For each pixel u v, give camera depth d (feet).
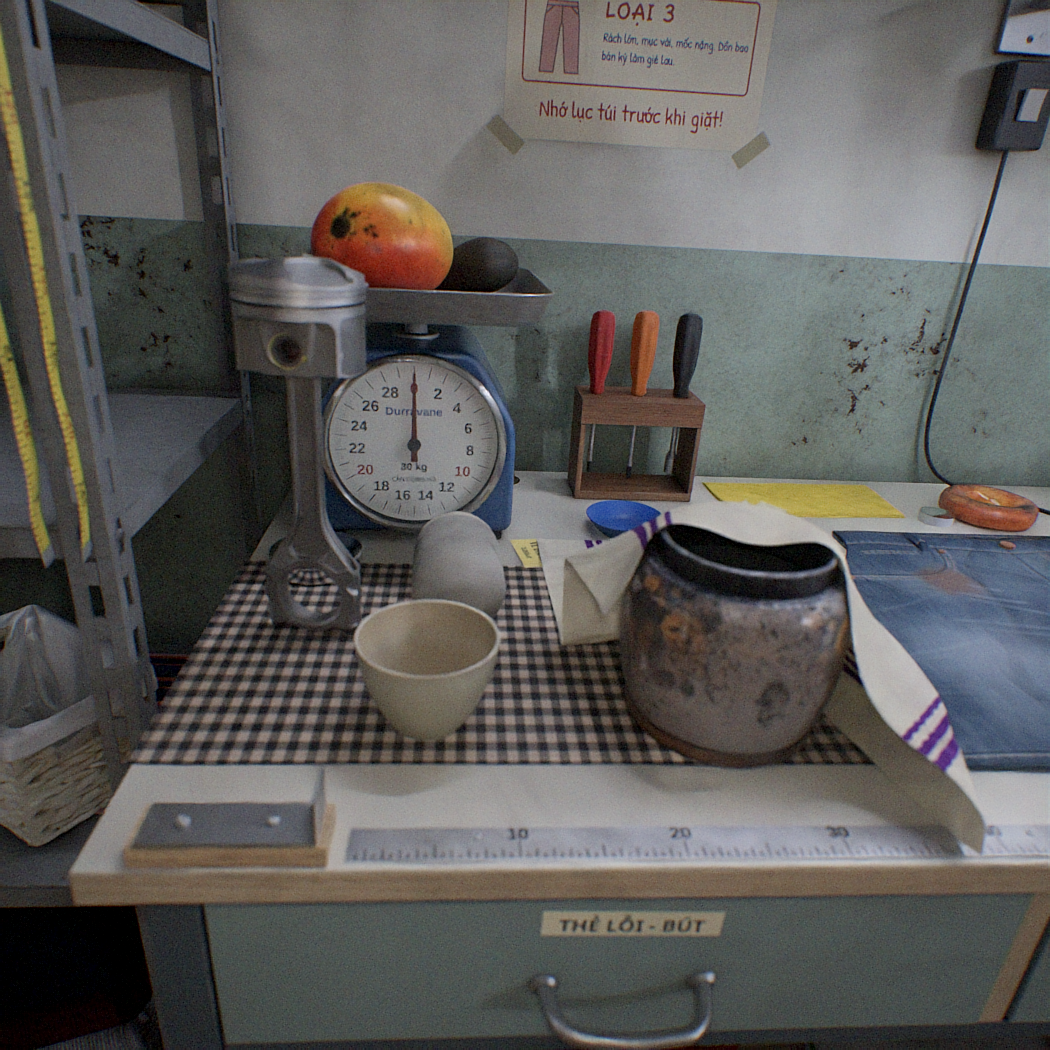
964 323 3.346
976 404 3.501
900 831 1.582
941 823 1.606
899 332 3.345
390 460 2.593
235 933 1.594
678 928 1.667
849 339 3.344
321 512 2.001
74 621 3.666
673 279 3.196
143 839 1.397
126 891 1.406
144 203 2.961
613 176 3.024
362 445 2.563
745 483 3.470
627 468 3.269
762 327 3.300
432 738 1.747
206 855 1.401
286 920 1.588
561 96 2.899
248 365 1.785
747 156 3.022
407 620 1.879
